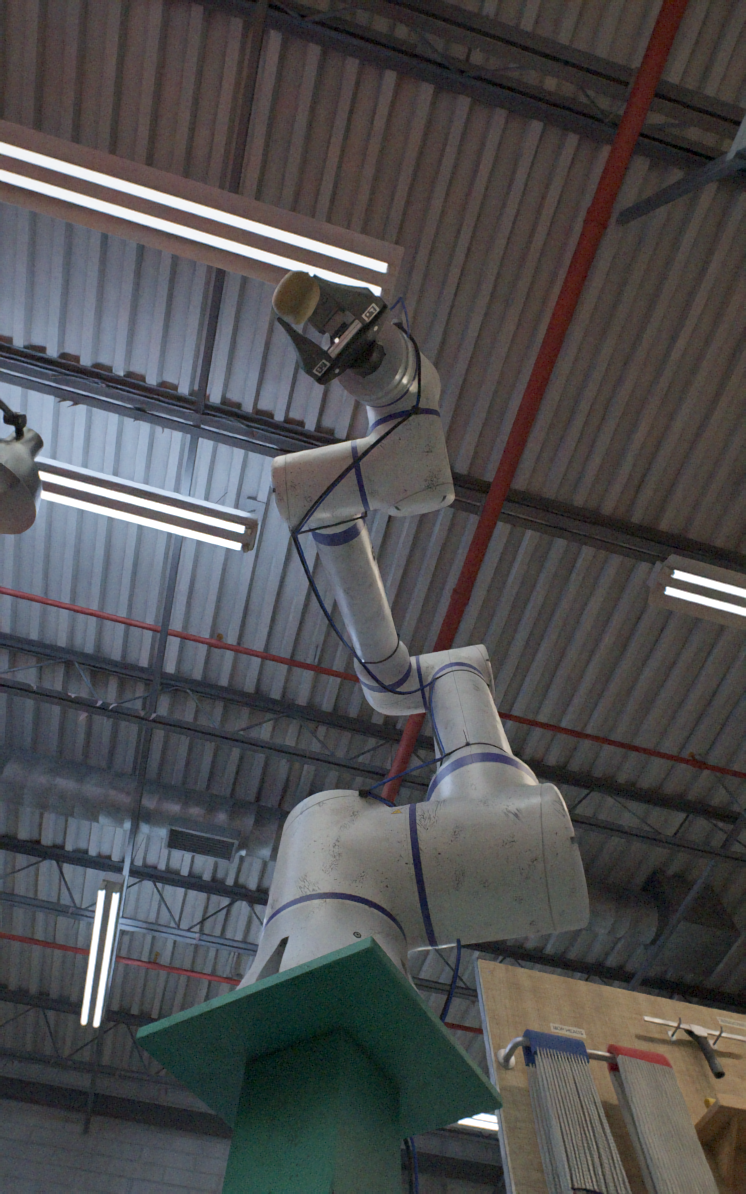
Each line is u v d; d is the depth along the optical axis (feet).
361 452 2.755
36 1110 15.410
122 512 8.323
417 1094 1.836
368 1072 1.726
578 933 14.047
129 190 6.754
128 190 6.756
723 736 11.830
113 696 11.706
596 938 14.153
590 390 9.393
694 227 8.530
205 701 11.847
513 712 11.736
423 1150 16.890
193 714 11.833
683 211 8.556
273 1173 1.484
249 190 8.454
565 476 10.027
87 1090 16.053
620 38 7.833
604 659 11.204
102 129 8.213
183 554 10.676
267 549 10.612
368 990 1.658
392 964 1.651
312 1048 1.709
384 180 8.477
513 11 7.748
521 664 11.405
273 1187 1.457
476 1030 14.006
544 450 9.870
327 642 11.298
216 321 7.978
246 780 12.575
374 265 6.988
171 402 9.683
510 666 11.296
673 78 7.891
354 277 7.163
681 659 11.213
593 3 7.704
